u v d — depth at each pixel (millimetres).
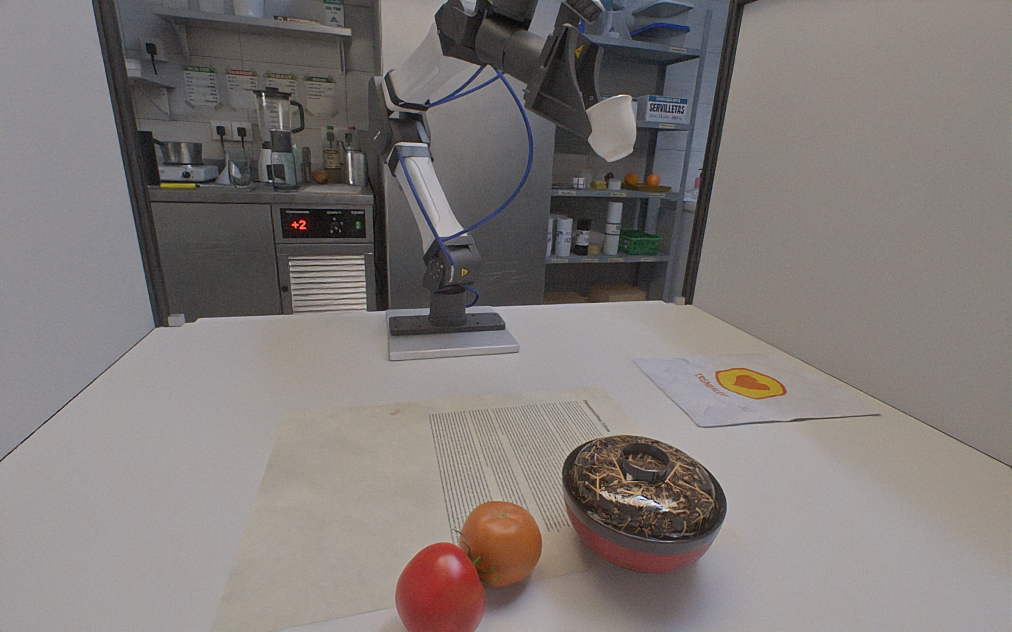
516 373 723
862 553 420
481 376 707
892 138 669
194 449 510
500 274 2144
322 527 416
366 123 2473
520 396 655
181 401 600
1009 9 542
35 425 528
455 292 821
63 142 595
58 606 336
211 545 393
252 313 1975
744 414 626
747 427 609
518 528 359
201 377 661
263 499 445
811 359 808
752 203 920
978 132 574
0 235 489
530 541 359
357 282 2087
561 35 545
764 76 880
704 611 358
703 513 356
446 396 646
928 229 629
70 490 444
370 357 750
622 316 1004
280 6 2217
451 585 302
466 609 302
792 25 818
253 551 389
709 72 2941
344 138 2429
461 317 836
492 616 346
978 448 586
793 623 352
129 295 739
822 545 426
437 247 768
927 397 638
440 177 1937
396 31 1733
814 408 654
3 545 382
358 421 577
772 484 504
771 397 677
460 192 1979
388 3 1699
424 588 302
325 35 2179
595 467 391
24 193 525
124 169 739
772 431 603
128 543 390
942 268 616
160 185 1800
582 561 396
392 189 1898
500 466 509
